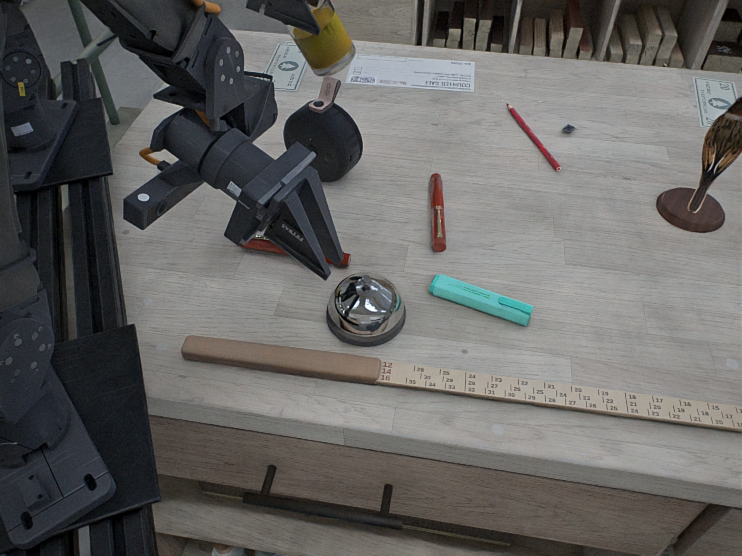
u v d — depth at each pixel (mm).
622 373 615
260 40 1098
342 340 635
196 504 996
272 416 581
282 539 960
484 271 710
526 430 570
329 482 671
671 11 2887
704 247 741
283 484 695
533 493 610
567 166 850
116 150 866
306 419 577
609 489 579
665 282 701
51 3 3344
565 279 703
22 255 414
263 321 656
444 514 682
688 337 647
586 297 684
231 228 586
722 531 602
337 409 584
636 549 665
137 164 844
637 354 631
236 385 601
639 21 2789
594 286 696
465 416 580
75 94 904
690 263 722
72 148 789
